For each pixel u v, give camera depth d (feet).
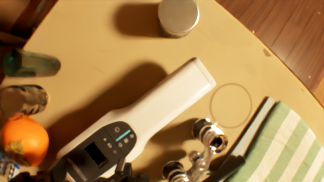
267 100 1.154
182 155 1.183
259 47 1.164
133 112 0.981
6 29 3.459
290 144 1.146
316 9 3.732
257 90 1.170
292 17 3.745
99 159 1.004
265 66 1.166
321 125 1.173
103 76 1.175
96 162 1.004
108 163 0.998
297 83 1.167
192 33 1.165
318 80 3.770
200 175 1.118
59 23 1.169
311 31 3.747
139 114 0.980
